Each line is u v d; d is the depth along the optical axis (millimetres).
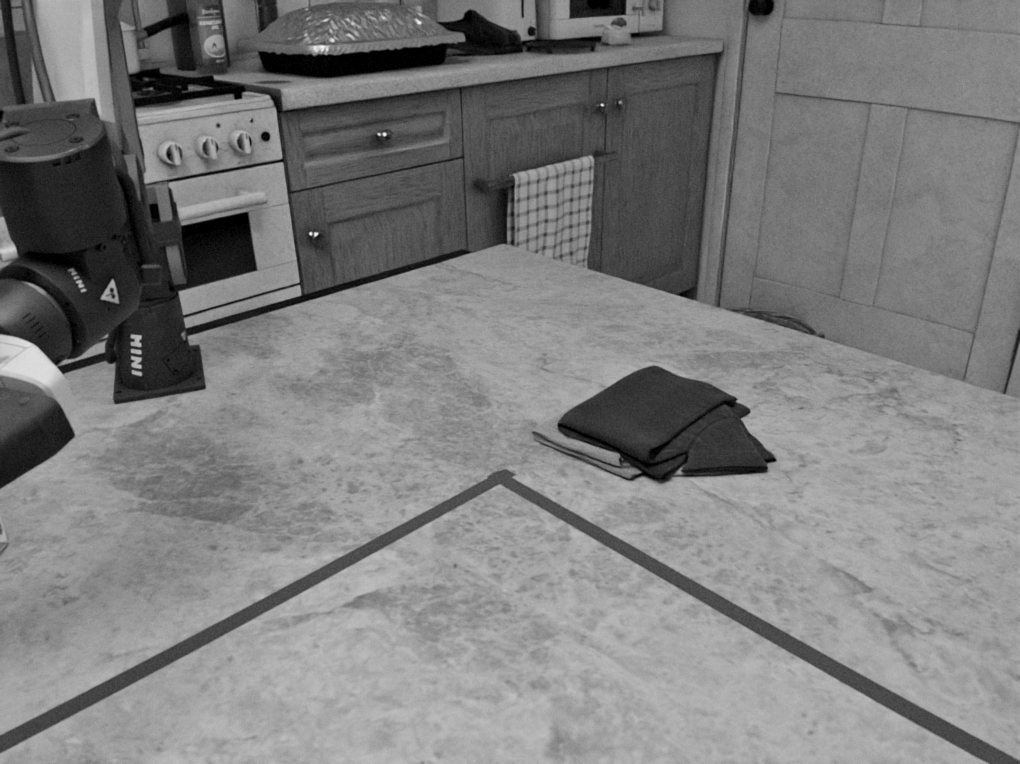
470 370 805
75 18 533
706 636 481
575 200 2087
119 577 534
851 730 419
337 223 1690
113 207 427
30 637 484
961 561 537
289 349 854
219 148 1447
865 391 754
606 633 484
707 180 2633
